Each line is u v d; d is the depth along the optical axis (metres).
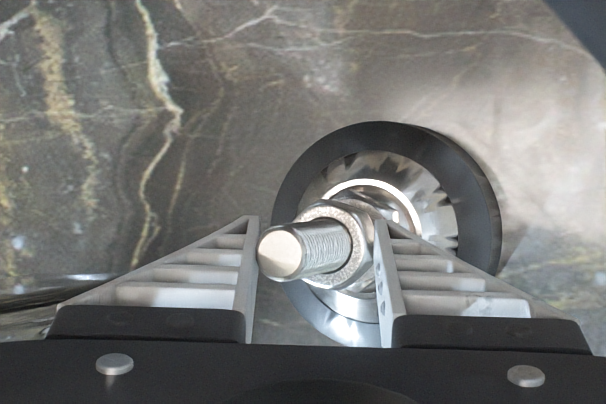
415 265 0.250
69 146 0.369
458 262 0.248
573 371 0.190
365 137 0.321
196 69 0.356
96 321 0.209
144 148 0.361
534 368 0.188
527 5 0.326
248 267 0.240
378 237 0.265
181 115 0.357
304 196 0.323
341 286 0.279
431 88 0.334
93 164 0.366
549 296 0.325
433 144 0.316
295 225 0.254
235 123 0.352
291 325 0.348
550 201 0.325
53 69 0.370
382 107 0.339
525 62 0.326
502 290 0.233
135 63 0.362
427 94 0.335
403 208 0.307
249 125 0.351
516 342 0.206
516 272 0.328
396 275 0.238
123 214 0.363
